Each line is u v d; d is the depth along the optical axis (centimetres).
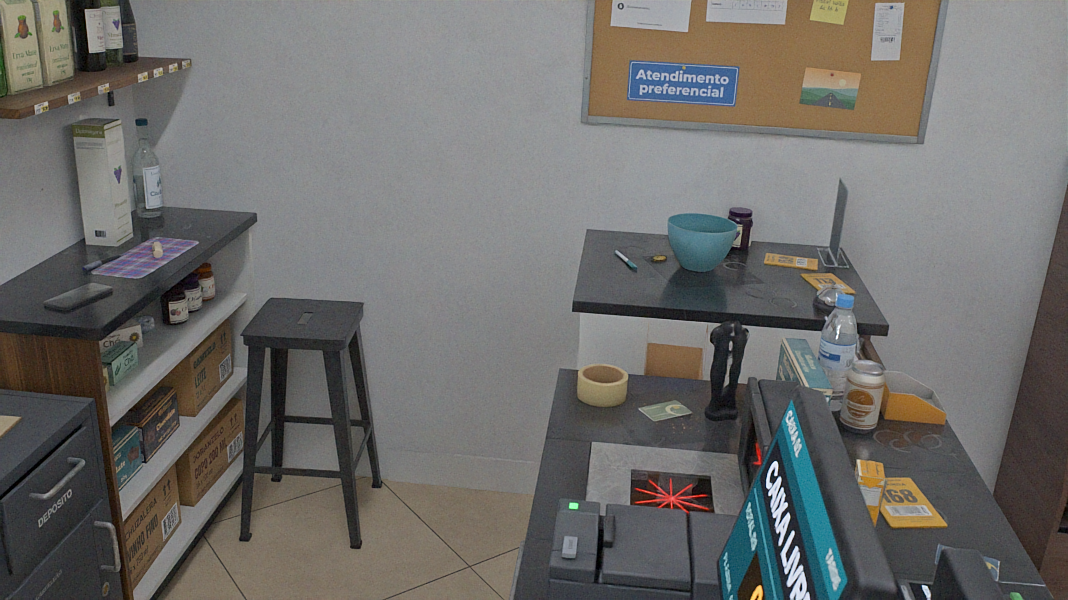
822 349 179.6
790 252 273.3
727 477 158.9
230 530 294.5
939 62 259.6
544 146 280.3
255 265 304.0
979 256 276.7
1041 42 254.7
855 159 271.3
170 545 266.8
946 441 173.0
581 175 282.0
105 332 212.7
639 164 278.9
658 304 231.4
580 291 237.6
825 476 83.0
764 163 274.7
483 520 305.2
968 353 287.2
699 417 178.4
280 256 301.9
